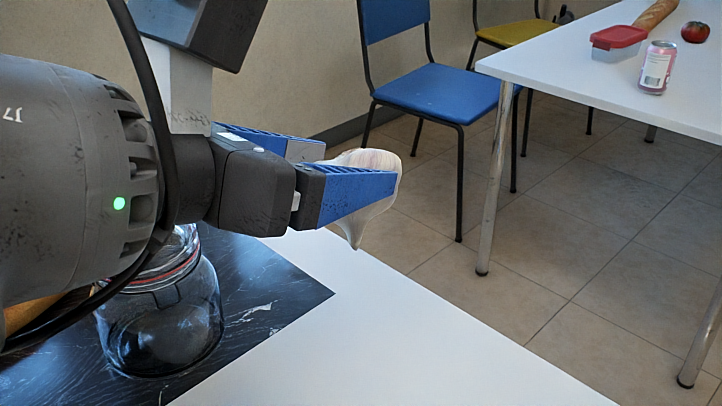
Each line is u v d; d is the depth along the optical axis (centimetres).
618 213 228.5
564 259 204.5
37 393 66.9
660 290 191.0
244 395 66.8
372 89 210.7
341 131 274.9
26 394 66.8
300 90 246.9
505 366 70.3
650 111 132.1
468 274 197.7
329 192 32.1
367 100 280.0
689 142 279.0
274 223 30.1
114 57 185.3
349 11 249.6
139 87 195.1
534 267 200.8
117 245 25.0
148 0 28.4
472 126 293.4
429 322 76.5
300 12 231.1
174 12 26.8
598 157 266.5
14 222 20.9
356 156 38.7
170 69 27.7
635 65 156.9
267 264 86.4
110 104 24.8
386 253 207.3
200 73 28.8
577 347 170.4
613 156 267.3
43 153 21.7
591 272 198.6
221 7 26.3
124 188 24.3
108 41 182.0
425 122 297.3
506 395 66.8
